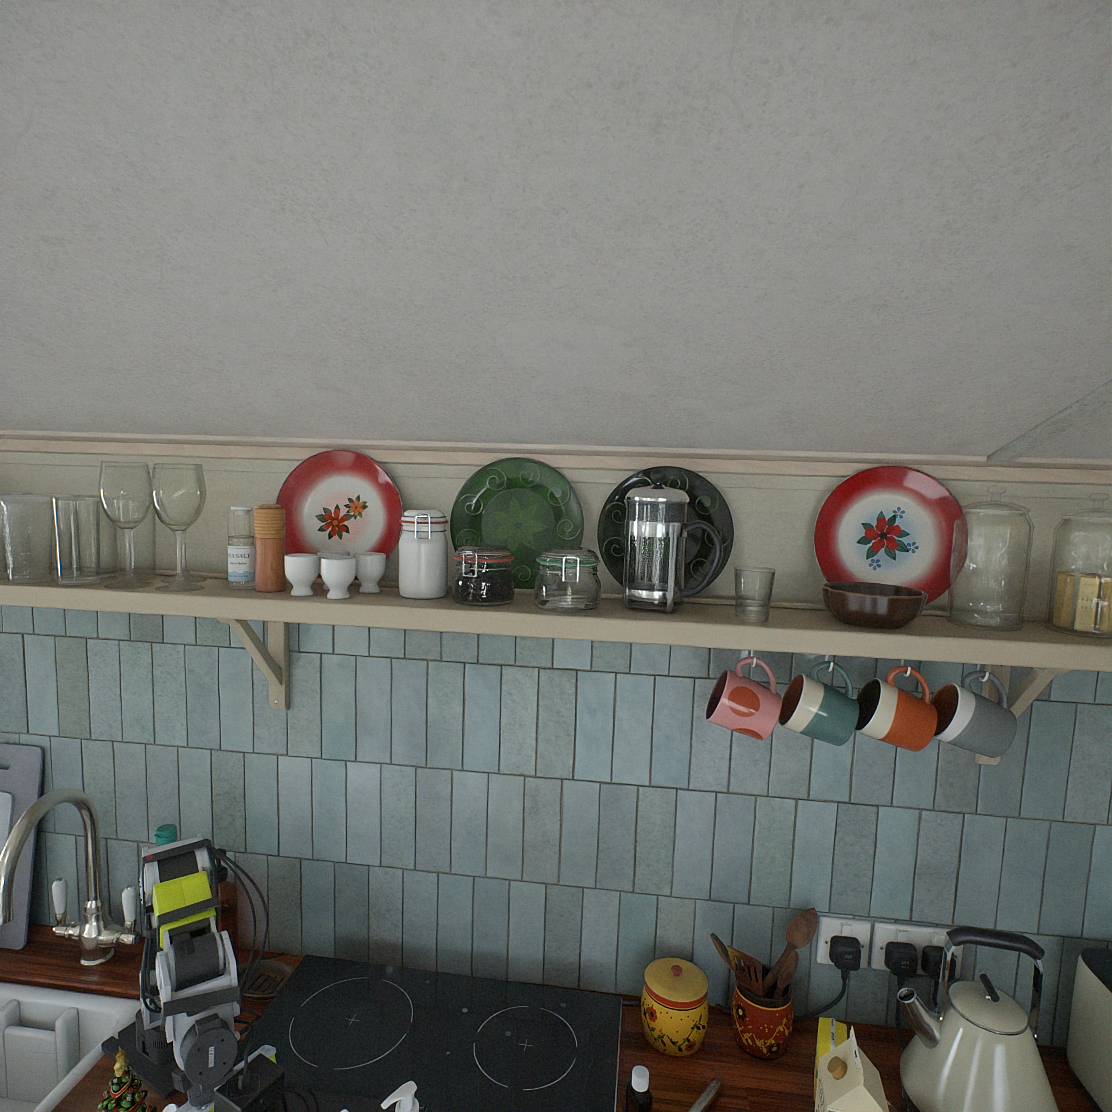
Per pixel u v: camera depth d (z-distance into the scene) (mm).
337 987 1196
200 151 530
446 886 1306
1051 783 1151
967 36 398
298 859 1340
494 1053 1069
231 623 1125
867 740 1181
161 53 445
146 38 434
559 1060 1060
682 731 1219
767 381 865
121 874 1392
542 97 459
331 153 523
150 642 1330
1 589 1113
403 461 1219
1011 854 1172
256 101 478
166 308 779
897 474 1115
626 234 596
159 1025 1100
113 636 1338
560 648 1231
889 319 703
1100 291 632
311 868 1338
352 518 1242
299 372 931
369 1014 1138
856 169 504
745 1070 1131
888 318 701
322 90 465
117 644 1338
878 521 1134
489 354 841
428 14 406
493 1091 1003
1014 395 858
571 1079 1027
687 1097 1078
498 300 716
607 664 1223
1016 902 1180
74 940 1324
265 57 442
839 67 423
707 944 1255
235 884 1365
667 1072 1122
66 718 1370
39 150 540
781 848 1219
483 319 757
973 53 408
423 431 1135
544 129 486
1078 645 922
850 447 1079
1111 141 464
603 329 762
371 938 1338
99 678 1351
